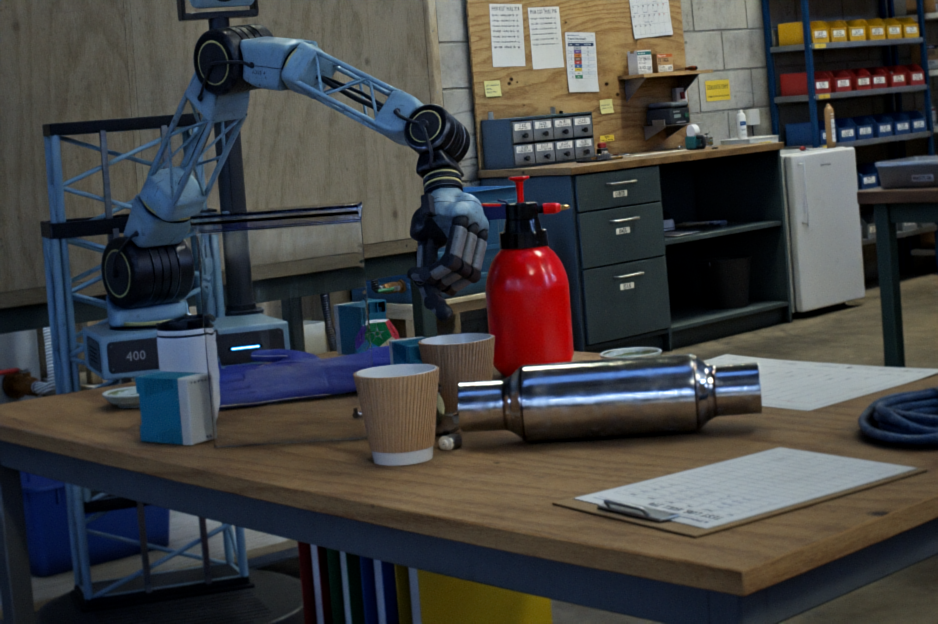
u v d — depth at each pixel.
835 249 8.949
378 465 2.073
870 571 1.672
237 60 2.934
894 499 1.674
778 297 8.735
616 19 8.851
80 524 3.271
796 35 9.537
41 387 6.288
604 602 1.672
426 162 2.677
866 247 10.161
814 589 1.613
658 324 8.028
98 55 3.886
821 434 2.028
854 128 9.646
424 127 2.681
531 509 1.782
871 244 10.199
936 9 10.280
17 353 6.508
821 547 1.552
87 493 3.286
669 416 2.083
